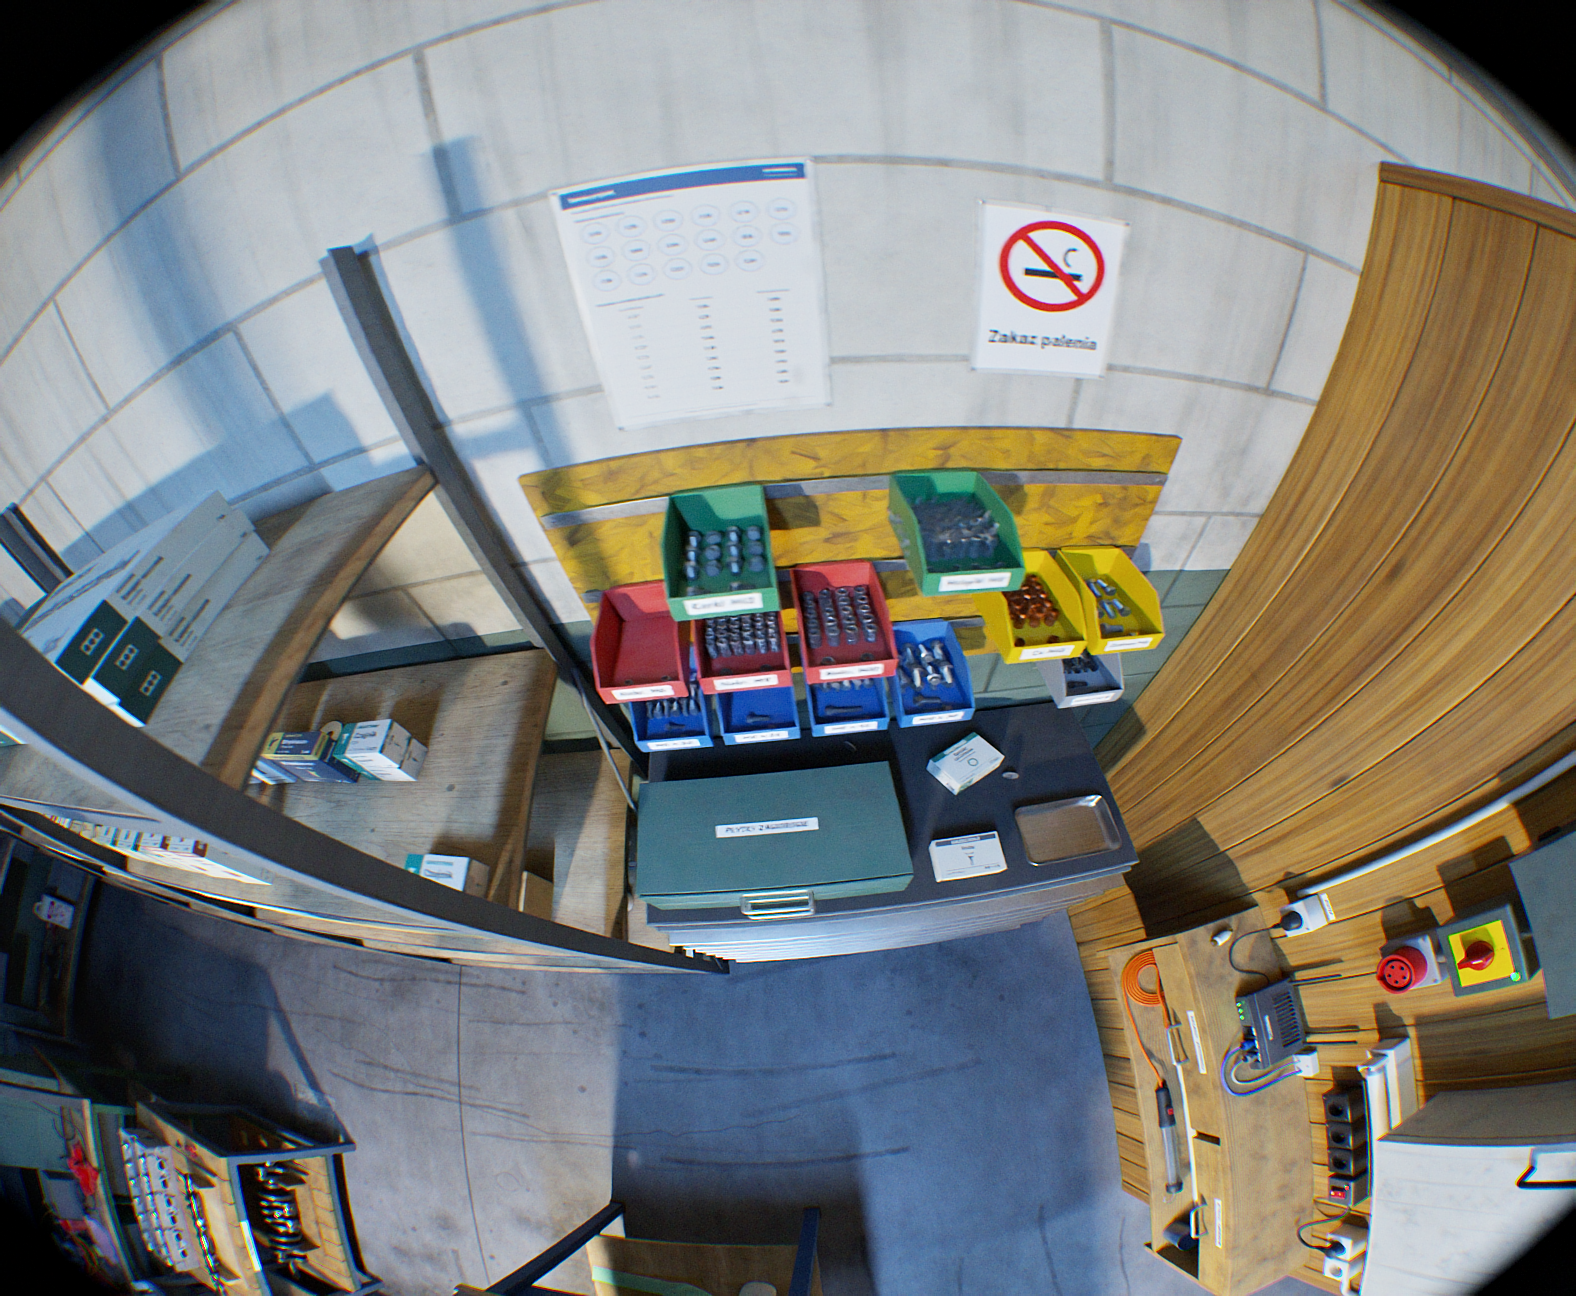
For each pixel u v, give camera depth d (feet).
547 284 1.195
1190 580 2.632
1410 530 1.288
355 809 1.988
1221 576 2.610
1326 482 1.679
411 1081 3.911
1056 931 5.032
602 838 3.104
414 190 0.776
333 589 1.110
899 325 1.445
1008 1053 4.153
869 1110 3.878
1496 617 0.944
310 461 1.539
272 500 1.629
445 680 2.499
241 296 0.848
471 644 2.627
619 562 2.214
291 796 2.040
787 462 1.867
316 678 2.711
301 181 0.575
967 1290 2.010
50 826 1.182
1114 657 2.501
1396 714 1.506
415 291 1.095
